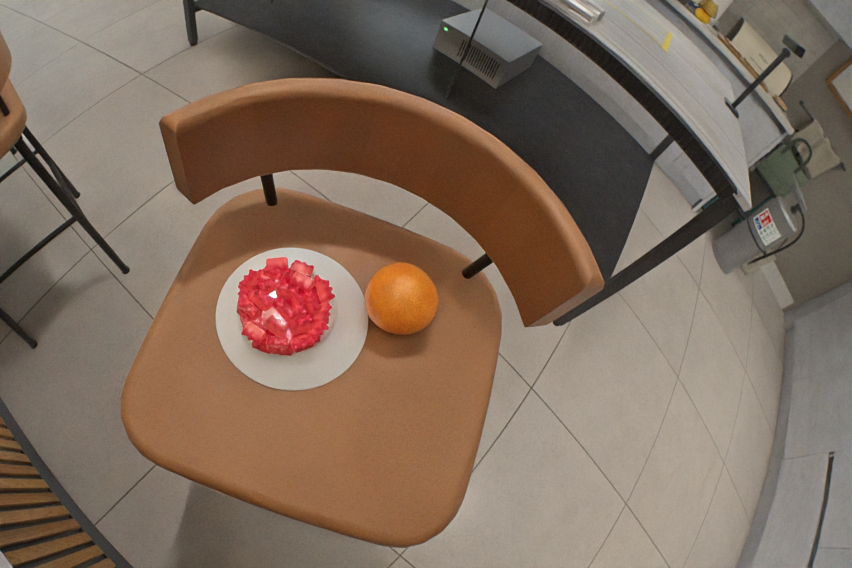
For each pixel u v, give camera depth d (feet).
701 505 3.405
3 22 5.339
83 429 3.432
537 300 1.210
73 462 3.350
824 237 2.714
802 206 2.314
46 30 5.079
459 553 3.299
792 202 3.180
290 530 3.316
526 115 3.774
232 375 1.449
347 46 3.866
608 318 3.985
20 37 5.067
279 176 4.167
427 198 1.408
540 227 1.075
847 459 1.665
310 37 3.886
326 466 1.386
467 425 1.440
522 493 3.453
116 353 3.622
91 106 4.425
